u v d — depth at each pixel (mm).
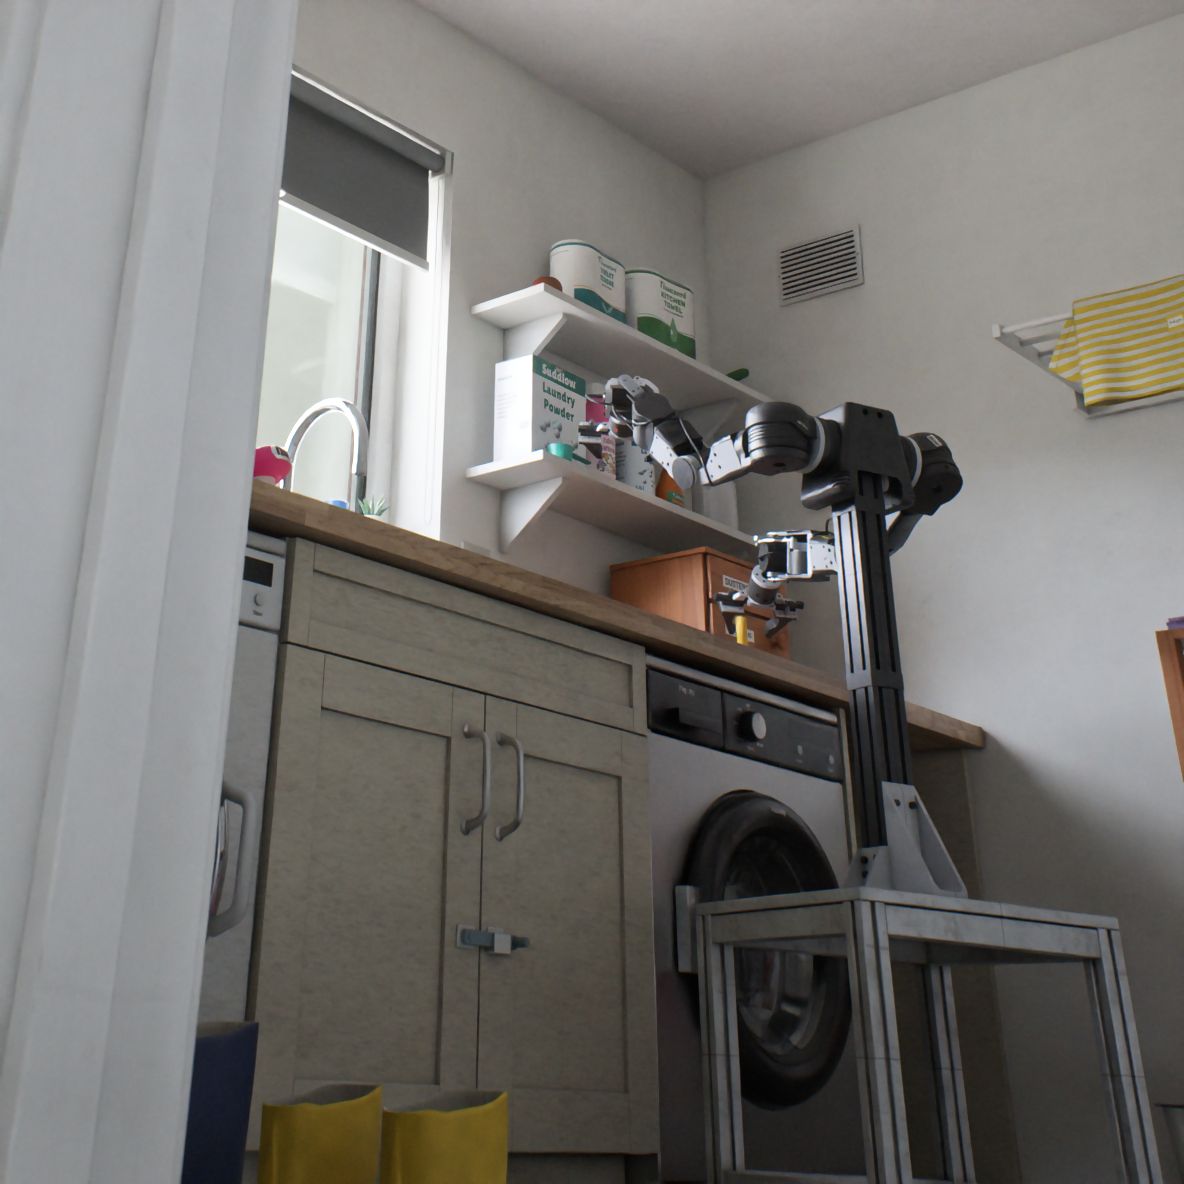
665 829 2700
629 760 2676
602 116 4289
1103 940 2411
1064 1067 3166
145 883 563
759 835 2839
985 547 3630
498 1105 894
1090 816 3289
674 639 2795
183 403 620
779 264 4282
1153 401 3483
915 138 4153
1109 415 3555
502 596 2556
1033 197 3869
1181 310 3066
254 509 2199
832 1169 2753
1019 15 3822
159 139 652
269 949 2059
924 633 3652
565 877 2496
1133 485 3466
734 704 2938
